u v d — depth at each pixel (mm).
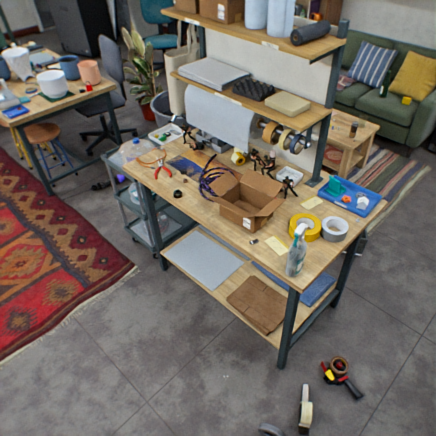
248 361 2112
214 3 1478
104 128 3641
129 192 2381
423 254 2691
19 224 2911
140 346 2179
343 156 3060
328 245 1541
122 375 2055
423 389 1998
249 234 1587
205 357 2130
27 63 3019
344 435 1838
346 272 2084
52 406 1938
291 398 1965
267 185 1627
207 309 2360
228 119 1759
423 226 2900
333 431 1851
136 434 1842
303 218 1595
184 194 1781
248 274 2286
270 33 1381
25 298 2414
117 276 2545
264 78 1739
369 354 2142
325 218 1589
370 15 3865
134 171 1916
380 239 2800
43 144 3761
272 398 1966
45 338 2217
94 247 2735
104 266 2608
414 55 3440
